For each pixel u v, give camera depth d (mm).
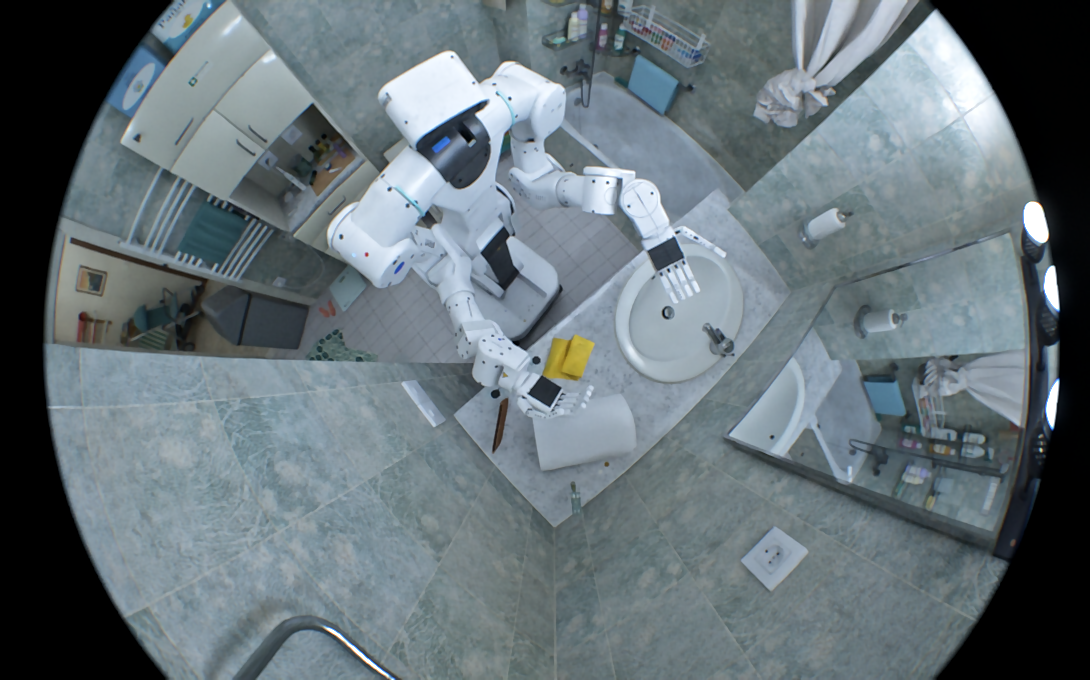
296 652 111
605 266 1904
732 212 994
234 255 1017
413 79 245
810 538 267
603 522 751
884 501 184
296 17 387
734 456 578
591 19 1034
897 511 160
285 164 933
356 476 400
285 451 299
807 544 264
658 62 1172
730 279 974
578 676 307
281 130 617
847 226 574
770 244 928
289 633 104
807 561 241
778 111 510
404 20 741
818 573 212
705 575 365
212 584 89
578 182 556
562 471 937
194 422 176
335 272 1874
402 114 260
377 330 1880
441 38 956
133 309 1005
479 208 581
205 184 481
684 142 1496
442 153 367
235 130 455
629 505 738
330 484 338
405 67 992
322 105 776
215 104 320
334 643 155
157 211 425
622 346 958
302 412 379
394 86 240
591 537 721
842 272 688
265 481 237
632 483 833
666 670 239
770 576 265
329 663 129
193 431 169
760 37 632
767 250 962
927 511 113
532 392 577
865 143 359
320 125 927
